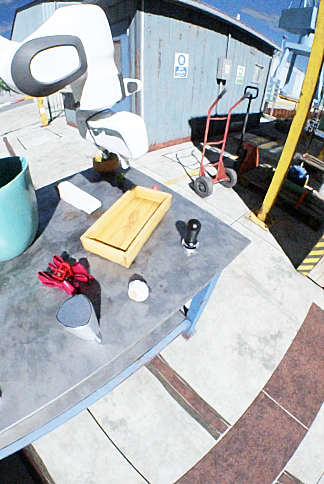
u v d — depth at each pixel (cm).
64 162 295.2
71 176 88.1
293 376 100.5
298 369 103.2
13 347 36.7
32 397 30.2
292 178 233.4
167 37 200.4
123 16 168.8
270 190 177.8
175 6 169.0
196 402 94.9
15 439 56.6
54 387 32.4
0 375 31.9
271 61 355.3
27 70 17.6
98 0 144.4
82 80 25.1
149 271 53.1
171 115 300.0
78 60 20.7
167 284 50.5
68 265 47.5
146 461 72.1
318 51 80.4
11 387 30.7
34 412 28.3
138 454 74.6
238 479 62.1
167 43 207.3
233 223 200.1
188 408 92.8
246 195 238.6
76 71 21.6
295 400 89.7
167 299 47.7
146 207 70.0
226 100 359.0
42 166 289.1
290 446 70.6
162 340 98.8
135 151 34.2
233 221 202.3
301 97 111.6
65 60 19.5
